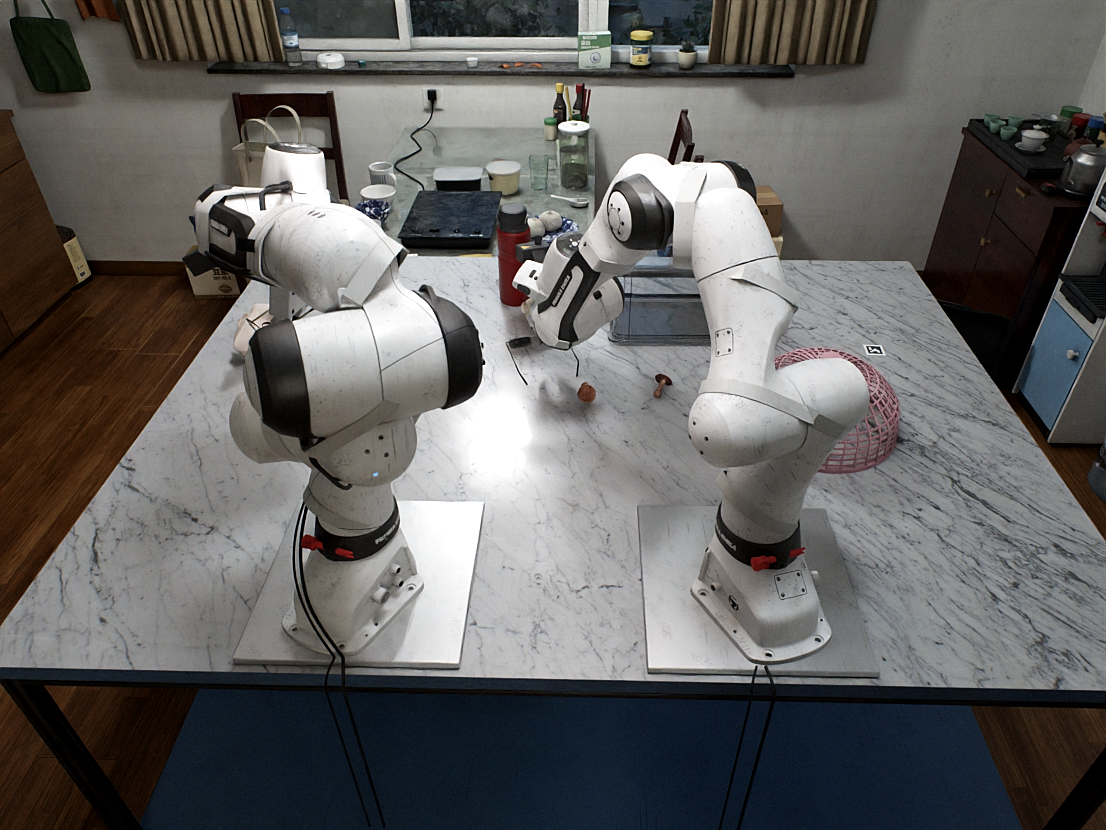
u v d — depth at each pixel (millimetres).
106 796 1383
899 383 1675
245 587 1237
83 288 3732
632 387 1665
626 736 1681
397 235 2467
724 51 3053
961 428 1553
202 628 1175
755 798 1575
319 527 1133
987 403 1618
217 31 3058
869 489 1414
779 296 991
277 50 3092
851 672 1100
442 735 1684
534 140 3176
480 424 1565
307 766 1630
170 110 3352
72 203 3621
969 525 1342
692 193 1029
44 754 1888
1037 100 3223
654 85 3232
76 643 1155
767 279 986
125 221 3667
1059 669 1117
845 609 1185
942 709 1731
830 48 3027
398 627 1161
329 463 784
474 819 1543
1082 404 2670
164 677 1129
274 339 676
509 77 3230
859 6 2953
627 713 1724
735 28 2987
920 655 1136
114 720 1958
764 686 1105
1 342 3161
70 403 3007
